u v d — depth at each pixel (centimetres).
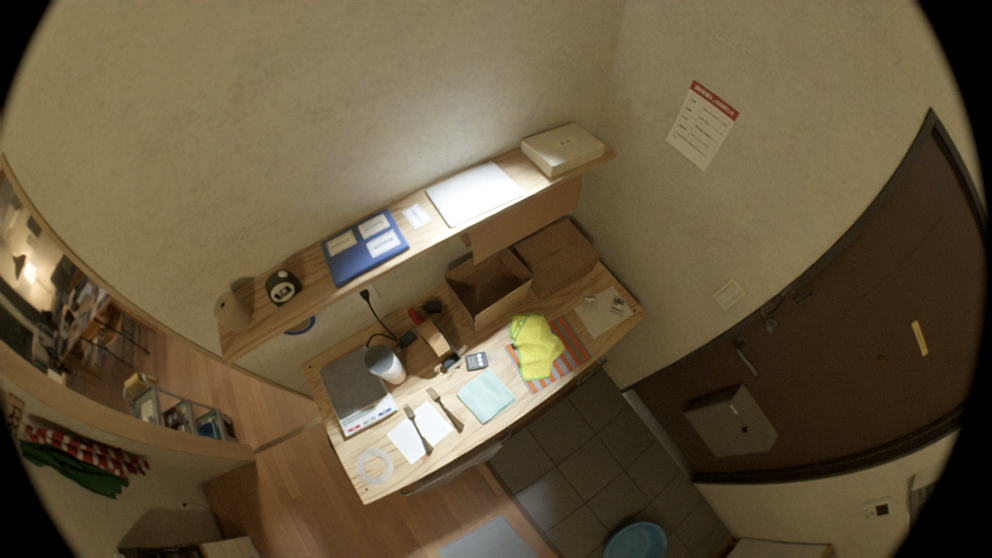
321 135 49.5
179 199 37.1
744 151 56.1
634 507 128.9
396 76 49.7
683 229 86.4
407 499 137.0
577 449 152.9
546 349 98.5
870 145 23.4
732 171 62.0
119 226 29.0
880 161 22.1
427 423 88.6
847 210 34.7
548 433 158.6
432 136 65.3
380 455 82.1
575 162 77.1
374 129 55.6
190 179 36.8
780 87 38.9
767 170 52.3
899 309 24.4
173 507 78.4
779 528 64.0
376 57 44.6
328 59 39.8
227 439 131.9
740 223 66.2
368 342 102.6
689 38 52.2
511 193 72.9
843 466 36.9
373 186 65.9
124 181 26.2
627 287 125.8
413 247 65.2
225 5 22.3
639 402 164.7
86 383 126.0
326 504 130.3
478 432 87.3
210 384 163.2
